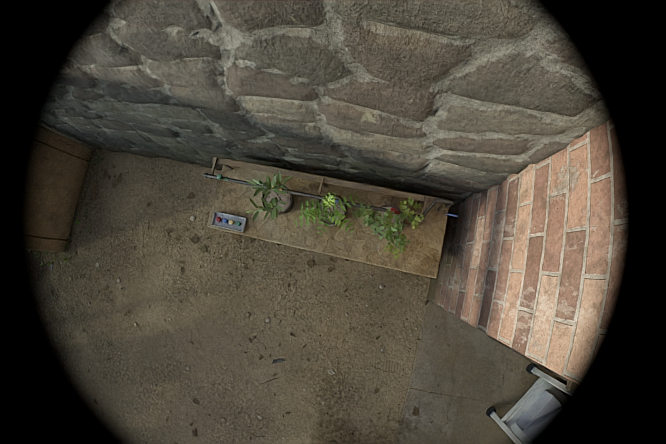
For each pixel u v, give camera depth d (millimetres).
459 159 955
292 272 1893
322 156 1292
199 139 1394
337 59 606
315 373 1781
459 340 1709
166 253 2019
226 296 1920
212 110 1036
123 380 1909
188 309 1935
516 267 846
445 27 438
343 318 1814
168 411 1838
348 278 1841
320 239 1350
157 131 1400
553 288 646
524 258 812
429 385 1687
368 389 1730
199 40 616
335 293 1842
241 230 1396
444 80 596
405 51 517
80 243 2122
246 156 1548
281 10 482
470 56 499
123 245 2070
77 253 2113
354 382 1746
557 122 606
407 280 1808
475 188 1218
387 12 438
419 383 1696
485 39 446
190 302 1942
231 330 1881
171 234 2038
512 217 933
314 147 1182
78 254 2110
